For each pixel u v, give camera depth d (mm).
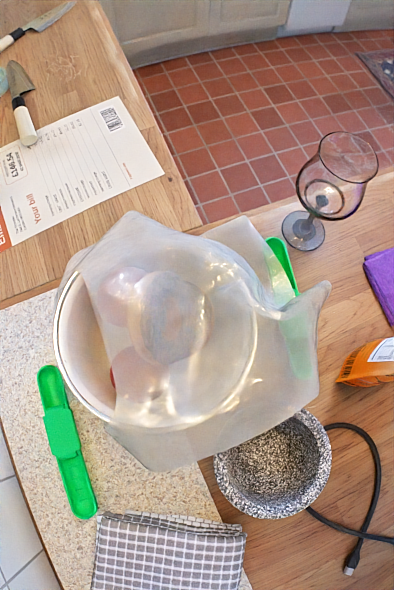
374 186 563
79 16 689
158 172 553
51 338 468
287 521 409
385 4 1810
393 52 1990
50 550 383
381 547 396
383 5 1818
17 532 351
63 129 577
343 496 419
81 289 392
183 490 417
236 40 1890
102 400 362
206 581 325
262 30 1871
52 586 354
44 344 466
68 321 378
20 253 506
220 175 1618
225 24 1690
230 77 1827
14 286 490
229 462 395
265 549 397
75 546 387
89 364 410
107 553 337
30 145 567
